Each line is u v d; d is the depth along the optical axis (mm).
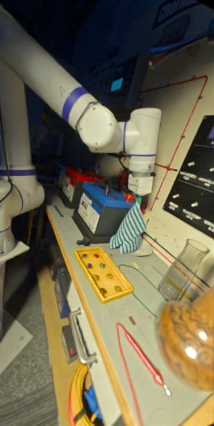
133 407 273
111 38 1741
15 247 720
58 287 1110
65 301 959
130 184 639
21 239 1922
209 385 267
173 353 295
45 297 1139
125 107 925
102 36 2052
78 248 637
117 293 480
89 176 1008
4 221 611
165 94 767
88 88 2346
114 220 707
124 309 441
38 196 779
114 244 685
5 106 598
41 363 949
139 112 489
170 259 699
